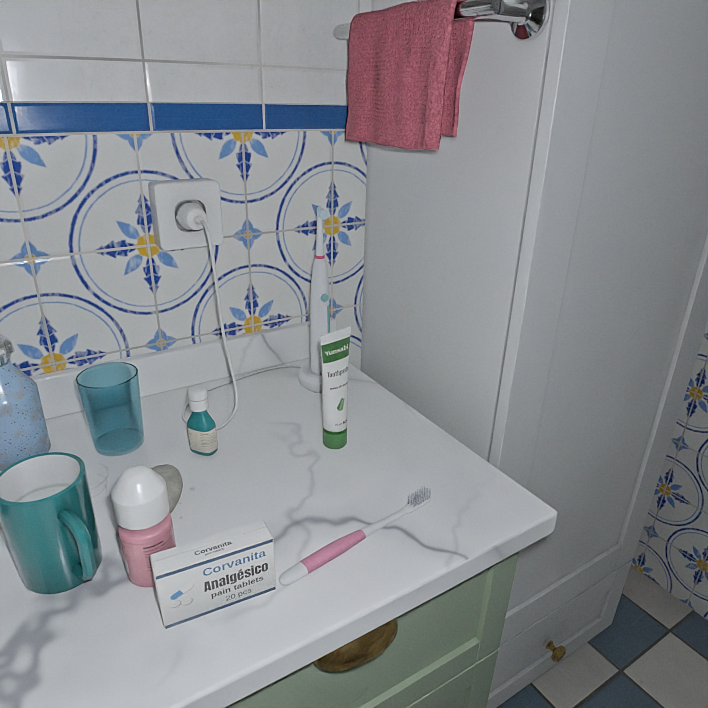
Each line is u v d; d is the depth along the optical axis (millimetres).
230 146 730
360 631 461
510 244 636
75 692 385
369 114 684
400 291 840
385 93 635
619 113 618
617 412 876
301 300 877
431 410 835
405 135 626
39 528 430
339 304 919
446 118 608
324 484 608
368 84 671
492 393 713
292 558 508
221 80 693
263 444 677
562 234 629
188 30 652
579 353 753
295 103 752
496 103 610
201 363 805
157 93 660
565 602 1030
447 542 531
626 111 623
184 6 641
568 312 704
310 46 737
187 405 754
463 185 681
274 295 848
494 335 688
